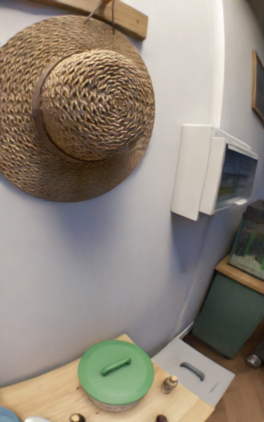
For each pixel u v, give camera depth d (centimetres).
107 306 49.9
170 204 54.6
